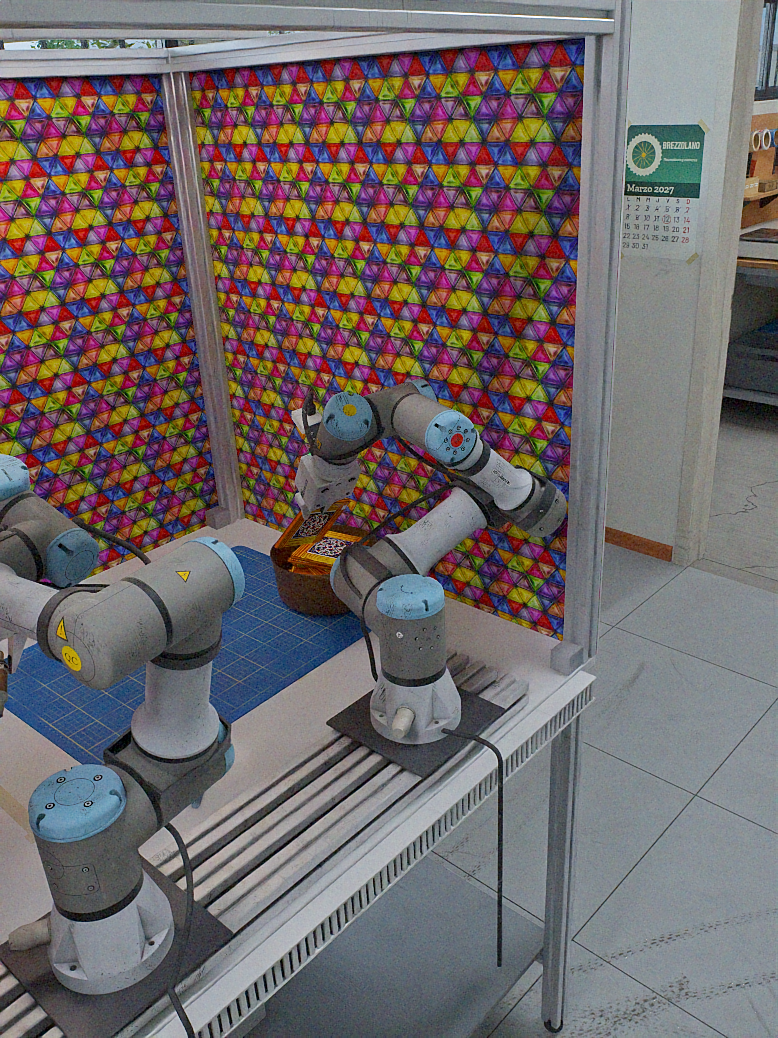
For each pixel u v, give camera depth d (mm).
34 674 1501
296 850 1074
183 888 1028
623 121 1137
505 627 1570
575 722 1515
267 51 1461
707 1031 1838
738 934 2045
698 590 3431
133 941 903
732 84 2859
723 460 4577
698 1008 1885
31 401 1623
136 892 912
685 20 2899
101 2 610
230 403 1915
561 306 1298
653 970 1973
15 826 1186
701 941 2033
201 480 1959
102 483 1777
